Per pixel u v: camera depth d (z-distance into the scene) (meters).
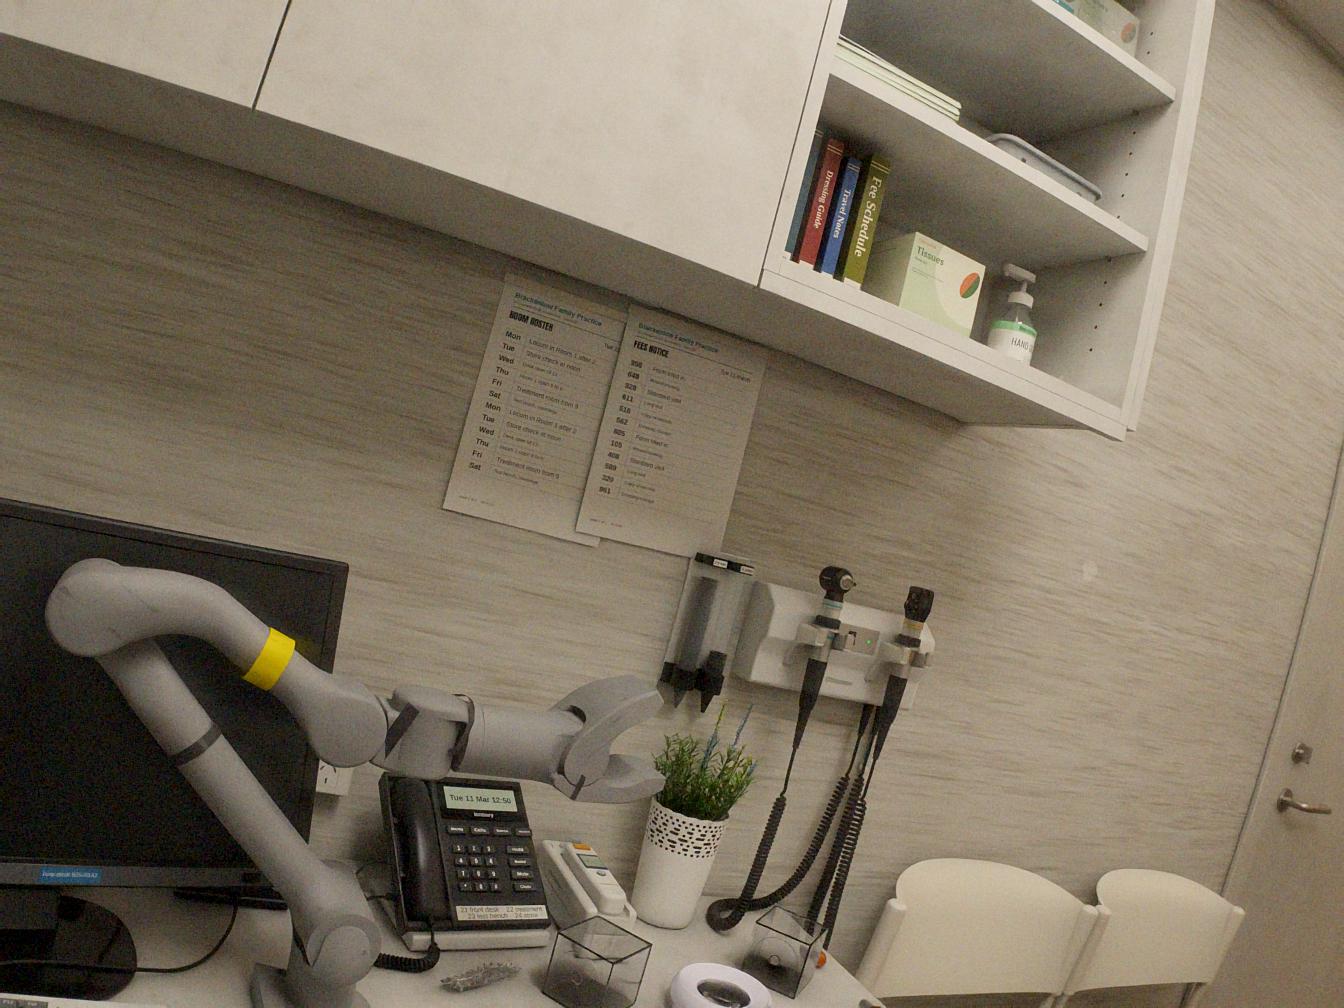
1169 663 1.675
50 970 0.708
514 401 1.158
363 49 0.740
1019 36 1.082
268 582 0.857
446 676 1.170
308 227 1.043
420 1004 0.869
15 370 0.944
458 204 0.946
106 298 0.971
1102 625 1.590
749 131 0.878
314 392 1.071
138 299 0.984
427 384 1.118
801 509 1.329
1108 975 1.595
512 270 1.138
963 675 1.480
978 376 1.013
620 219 0.843
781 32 0.878
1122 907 1.628
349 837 1.148
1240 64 1.584
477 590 1.172
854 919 1.463
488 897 1.050
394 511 1.122
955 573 1.447
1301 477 1.777
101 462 0.991
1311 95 1.677
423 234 1.093
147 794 0.779
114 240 0.966
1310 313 1.735
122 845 0.762
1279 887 1.954
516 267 1.140
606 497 1.213
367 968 0.758
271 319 1.042
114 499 1.001
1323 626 1.880
